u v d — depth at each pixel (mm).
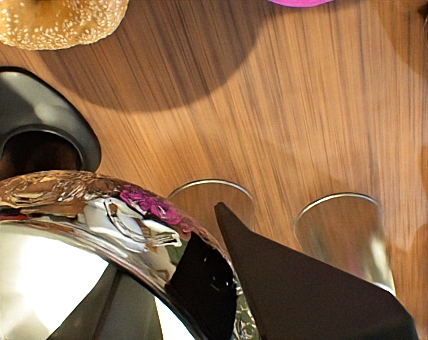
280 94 347
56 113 338
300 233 432
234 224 129
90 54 317
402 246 475
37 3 277
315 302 85
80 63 321
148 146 372
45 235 127
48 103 334
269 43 319
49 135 338
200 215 381
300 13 306
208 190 394
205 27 309
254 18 307
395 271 503
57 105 336
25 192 142
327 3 303
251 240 117
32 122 337
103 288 120
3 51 313
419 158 396
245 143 376
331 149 385
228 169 393
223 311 137
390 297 80
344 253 390
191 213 385
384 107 359
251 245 114
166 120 357
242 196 404
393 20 313
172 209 147
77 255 199
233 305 140
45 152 326
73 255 199
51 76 327
